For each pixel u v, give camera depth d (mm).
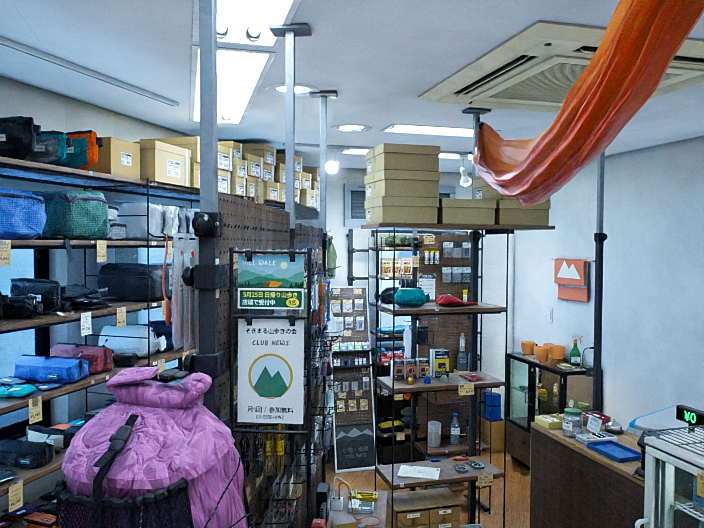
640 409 4128
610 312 4415
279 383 1104
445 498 2773
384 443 5302
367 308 5133
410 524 2673
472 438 2979
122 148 2552
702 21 1768
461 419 4322
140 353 2788
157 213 2753
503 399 5729
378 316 5506
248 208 1338
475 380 2740
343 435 4896
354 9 1690
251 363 1108
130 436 884
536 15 1728
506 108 2701
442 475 2715
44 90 2593
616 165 4347
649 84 899
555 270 4956
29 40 1963
